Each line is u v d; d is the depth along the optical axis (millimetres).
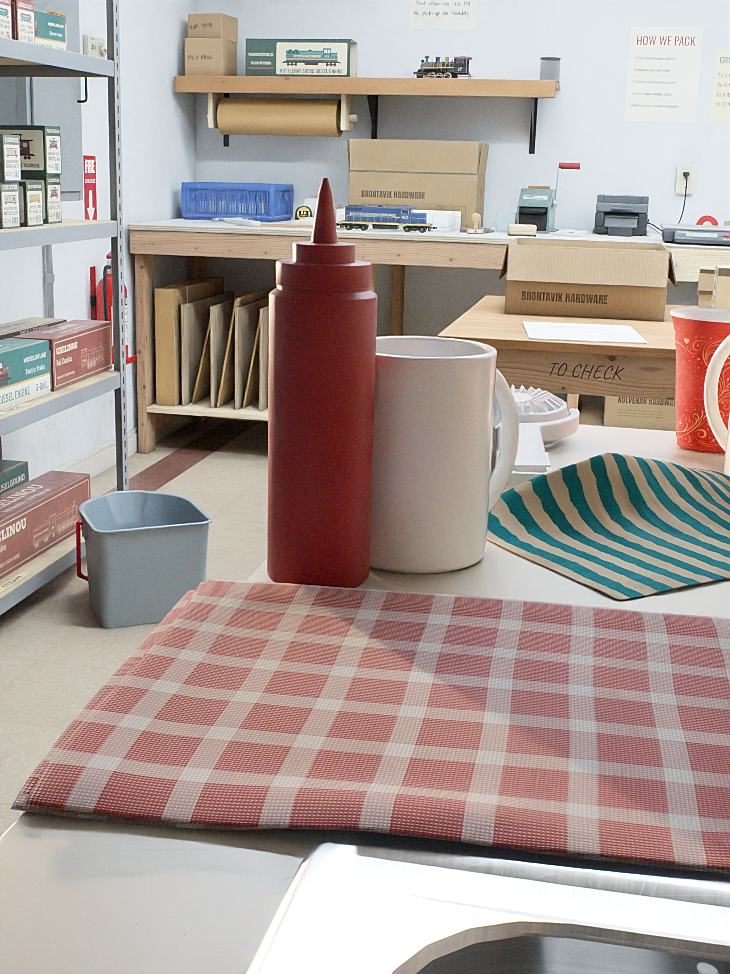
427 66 4744
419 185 4743
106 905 358
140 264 4590
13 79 3499
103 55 4148
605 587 644
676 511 765
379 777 427
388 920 351
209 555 3567
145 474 4468
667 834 393
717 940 345
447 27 4848
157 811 403
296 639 550
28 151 3094
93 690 2635
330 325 588
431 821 392
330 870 373
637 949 346
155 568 2978
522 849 382
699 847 386
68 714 2517
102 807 403
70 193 3835
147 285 4638
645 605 622
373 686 503
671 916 356
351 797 406
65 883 368
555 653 542
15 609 3095
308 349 591
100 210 4313
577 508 752
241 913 356
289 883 372
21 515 3093
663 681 515
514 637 560
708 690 507
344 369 596
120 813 402
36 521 3175
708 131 4732
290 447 607
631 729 470
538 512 745
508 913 356
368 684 505
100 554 2918
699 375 953
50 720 2487
